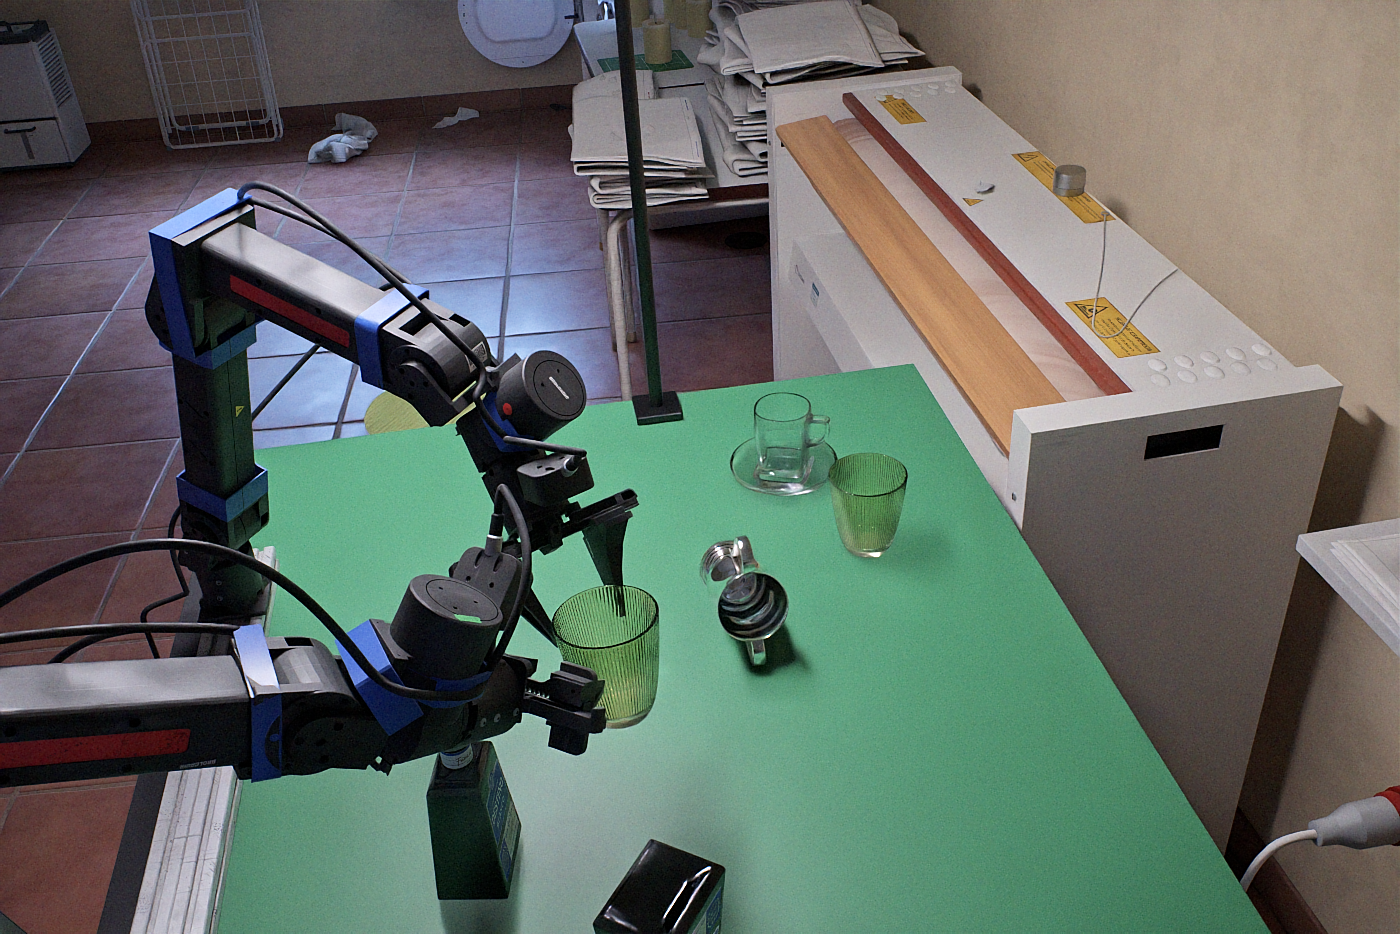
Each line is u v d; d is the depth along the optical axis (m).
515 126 5.459
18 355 3.948
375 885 1.105
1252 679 1.839
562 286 4.145
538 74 5.574
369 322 1.044
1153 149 2.103
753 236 4.385
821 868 1.094
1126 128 2.180
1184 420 1.560
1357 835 1.571
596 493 1.575
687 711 1.258
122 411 3.628
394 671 0.772
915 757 1.192
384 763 0.816
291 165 5.211
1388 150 1.555
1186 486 1.618
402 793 1.190
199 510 1.288
